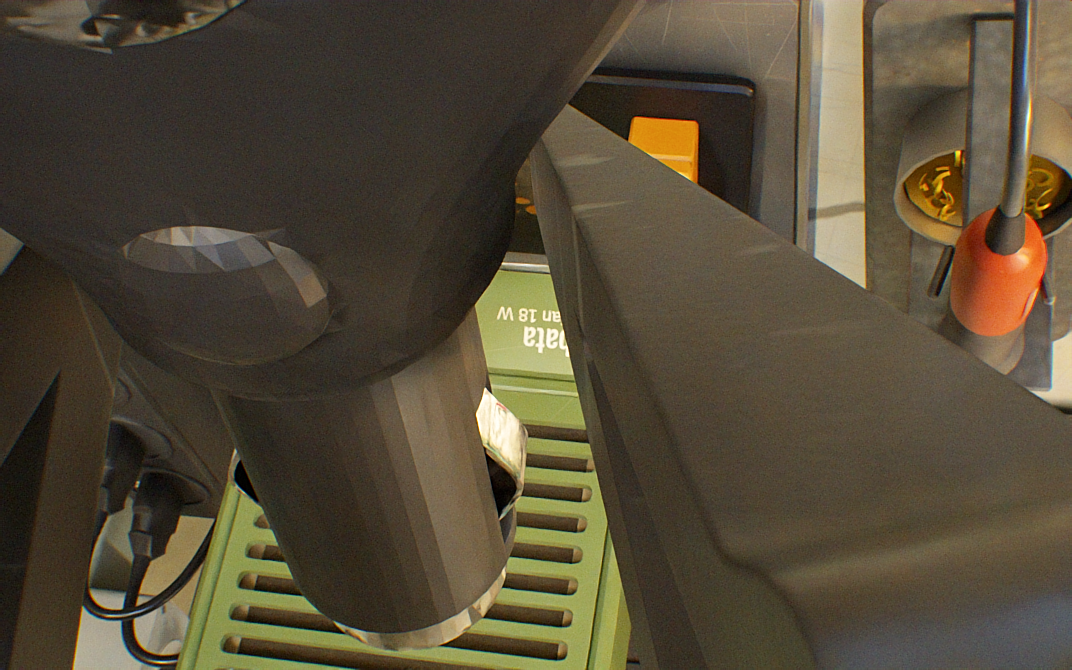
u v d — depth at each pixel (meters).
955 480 0.066
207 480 0.739
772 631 0.055
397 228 0.083
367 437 0.107
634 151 0.100
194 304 0.084
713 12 0.437
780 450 0.069
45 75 0.073
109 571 0.815
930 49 0.427
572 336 0.107
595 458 0.106
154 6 0.069
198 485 0.742
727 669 0.066
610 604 0.541
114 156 0.078
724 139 0.474
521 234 0.541
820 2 0.438
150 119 0.075
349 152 0.077
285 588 0.564
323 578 0.123
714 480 0.068
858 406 0.072
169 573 2.780
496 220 0.094
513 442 0.123
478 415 0.119
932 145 0.435
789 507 0.066
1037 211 0.452
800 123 0.476
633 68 0.465
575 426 0.578
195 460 0.722
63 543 0.102
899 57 0.432
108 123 0.076
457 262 0.092
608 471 0.099
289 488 0.113
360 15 0.069
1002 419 0.070
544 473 0.568
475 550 0.124
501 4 0.068
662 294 0.083
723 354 0.077
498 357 0.588
